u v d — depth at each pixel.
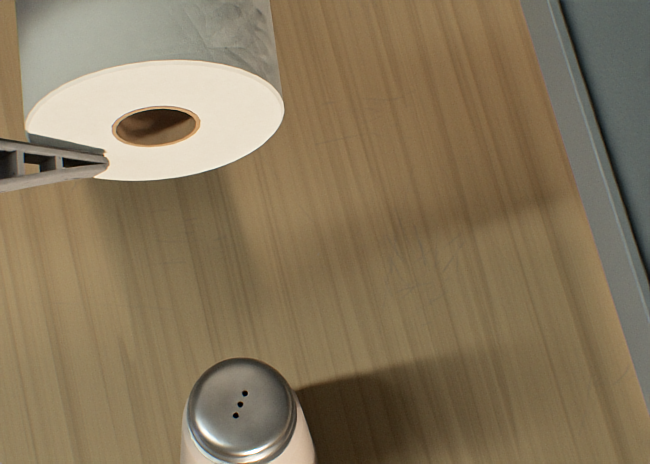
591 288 0.781
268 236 0.788
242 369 0.654
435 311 0.777
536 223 0.791
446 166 0.800
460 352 0.771
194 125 0.561
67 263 0.783
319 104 0.810
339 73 0.816
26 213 0.791
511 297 0.779
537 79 0.815
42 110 0.537
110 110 0.543
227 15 0.537
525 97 0.812
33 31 0.544
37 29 0.542
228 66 0.529
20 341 0.771
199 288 0.780
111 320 0.774
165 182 0.797
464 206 0.794
